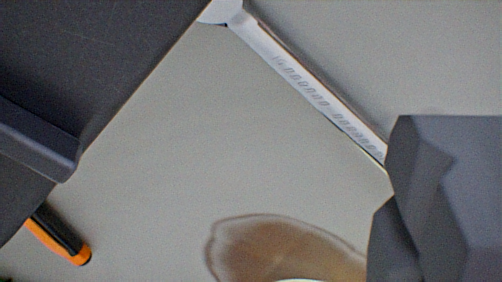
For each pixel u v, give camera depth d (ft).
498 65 1.013
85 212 1.388
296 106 1.127
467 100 1.060
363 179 1.198
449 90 1.054
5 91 0.882
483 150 0.240
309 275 1.378
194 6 0.822
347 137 1.116
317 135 1.156
